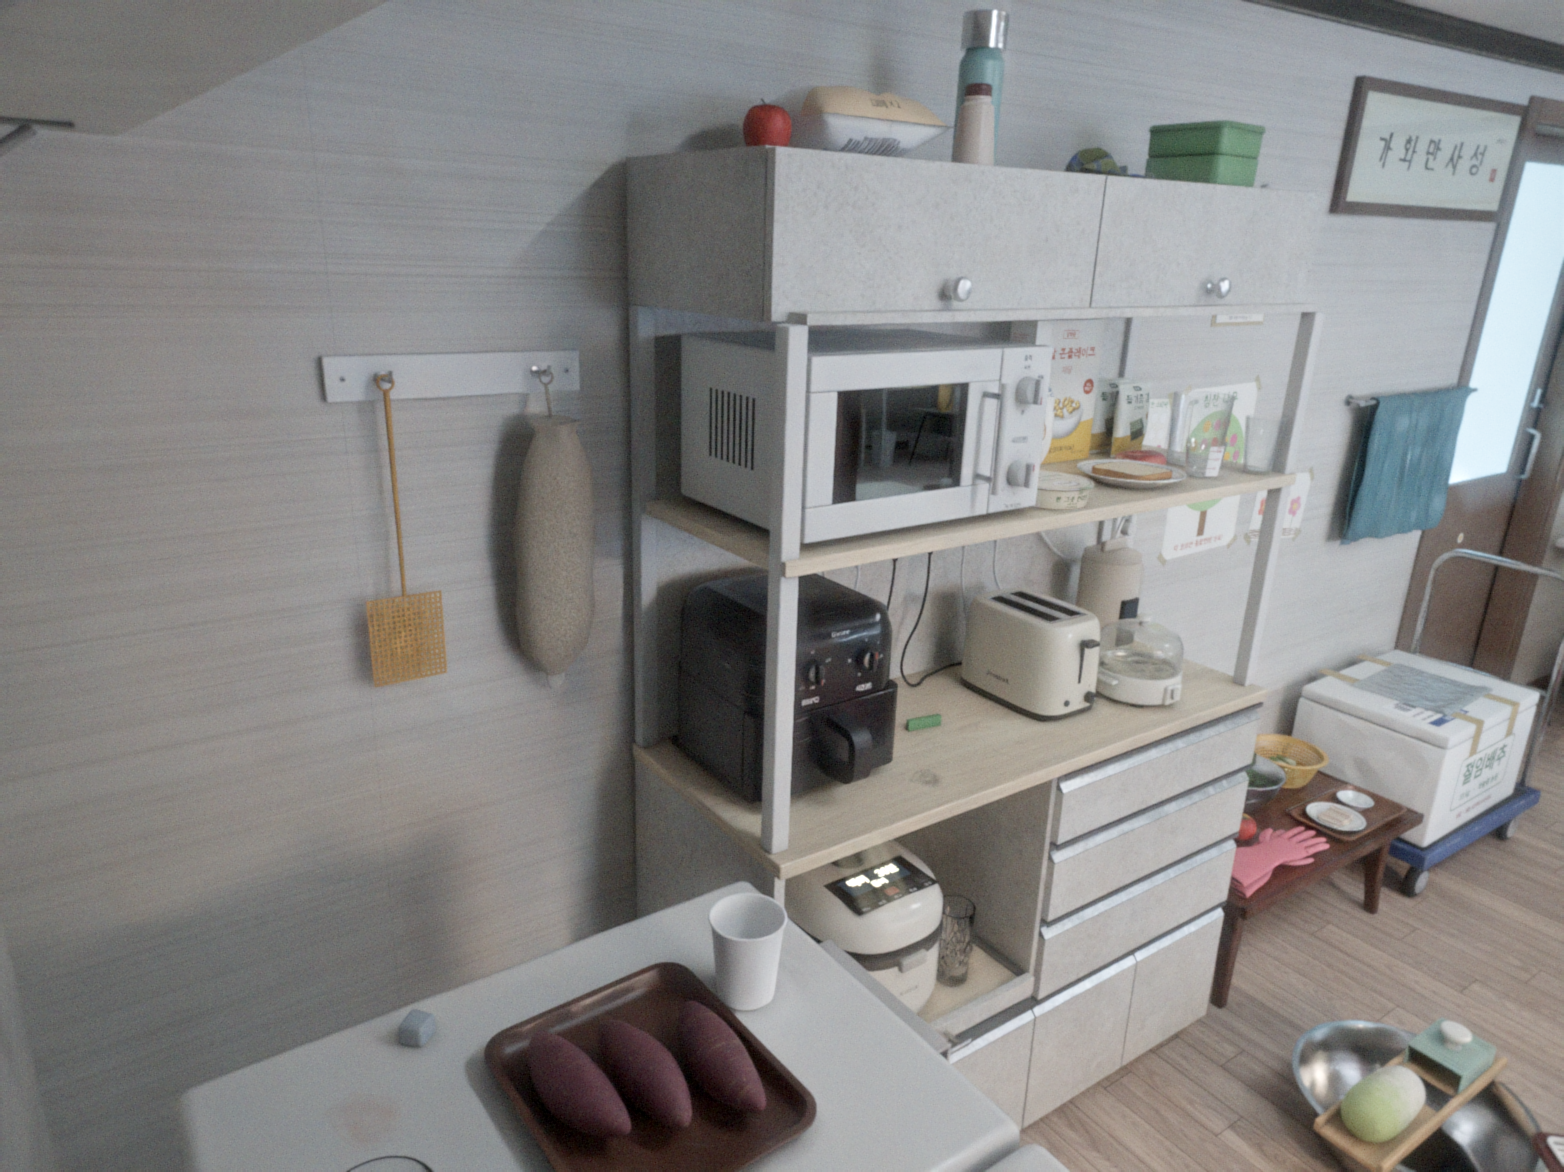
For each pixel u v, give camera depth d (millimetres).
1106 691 2058
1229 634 2916
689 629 1682
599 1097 905
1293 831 2634
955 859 2090
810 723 1599
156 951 1487
